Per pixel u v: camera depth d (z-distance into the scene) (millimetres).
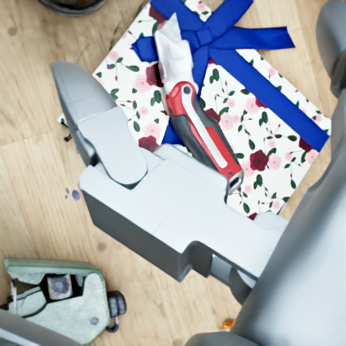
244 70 496
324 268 113
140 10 474
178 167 147
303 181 541
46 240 451
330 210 116
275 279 118
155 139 468
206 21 477
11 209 440
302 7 534
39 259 446
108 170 146
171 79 455
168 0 468
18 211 442
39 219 448
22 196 443
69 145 455
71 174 457
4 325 123
